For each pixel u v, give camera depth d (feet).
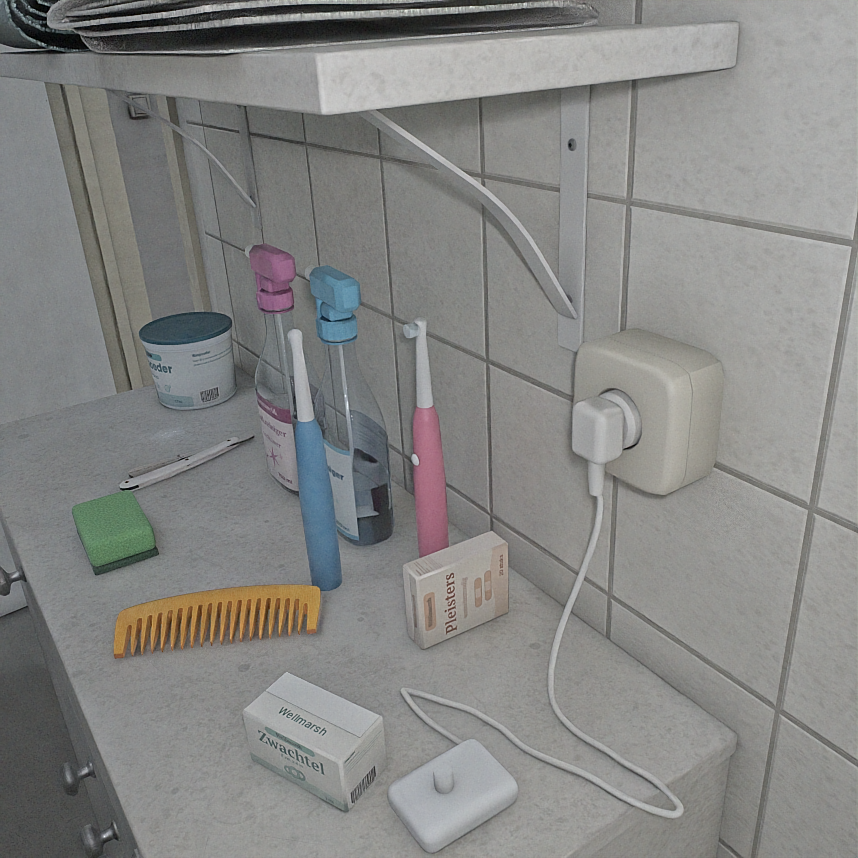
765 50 1.376
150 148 10.341
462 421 2.499
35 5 2.256
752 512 1.673
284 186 3.075
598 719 1.945
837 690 1.623
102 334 6.780
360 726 1.764
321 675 2.124
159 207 10.636
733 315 1.577
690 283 1.641
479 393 2.379
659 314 1.730
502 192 2.042
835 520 1.518
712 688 1.917
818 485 1.527
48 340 6.537
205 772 1.865
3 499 3.029
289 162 2.983
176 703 2.062
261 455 3.235
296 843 1.691
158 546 2.698
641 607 2.047
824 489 1.519
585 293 1.898
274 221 3.241
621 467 1.743
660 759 1.832
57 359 6.624
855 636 1.553
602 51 1.253
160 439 3.409
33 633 6.806
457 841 1.676
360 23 2.135
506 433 2.323
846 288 1.375
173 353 3.520
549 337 2.049
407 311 2.586
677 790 1.809
